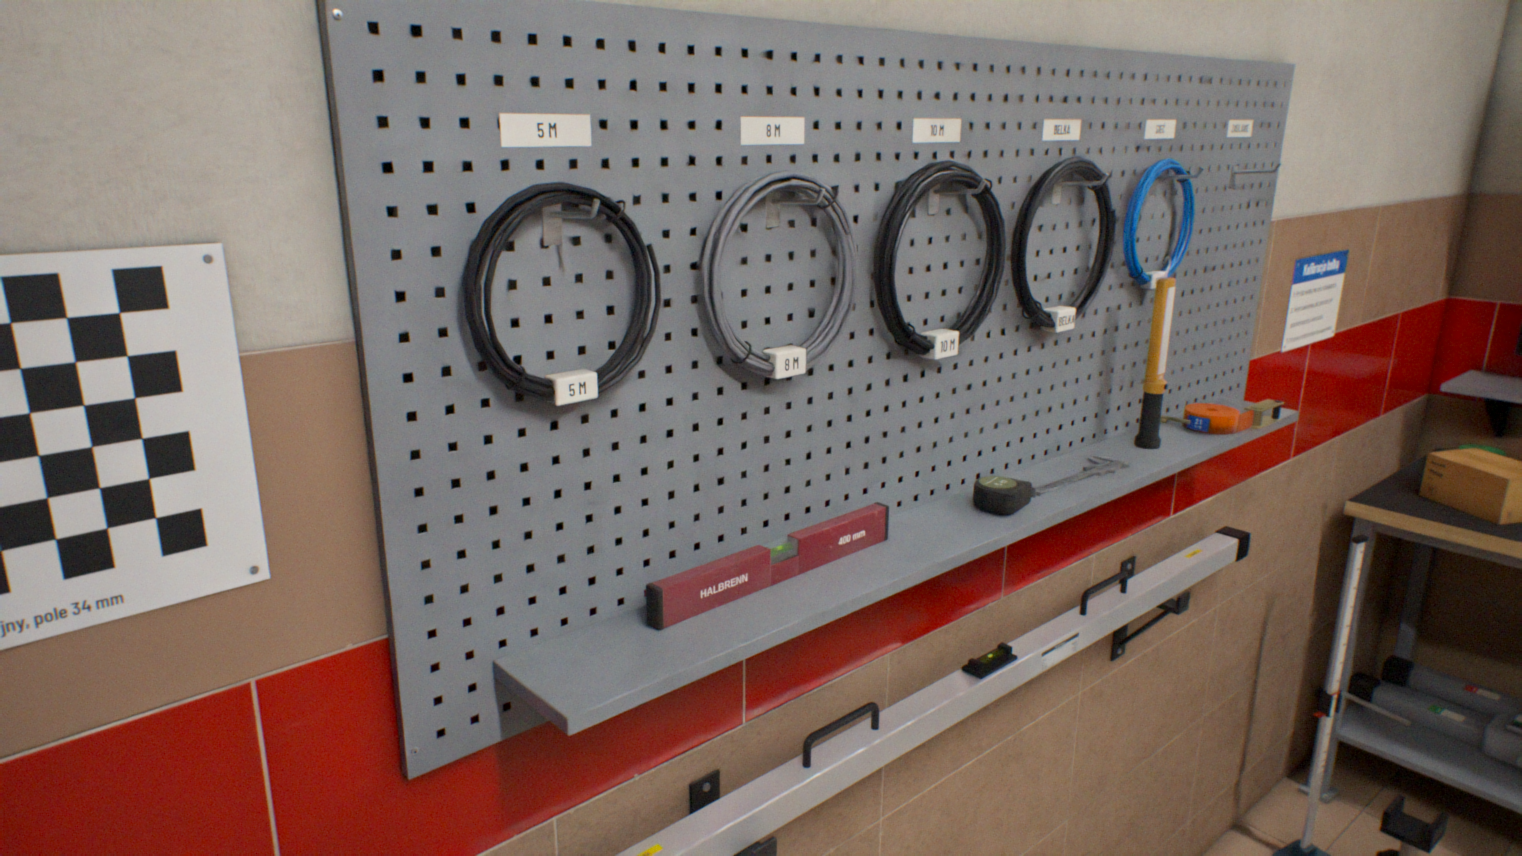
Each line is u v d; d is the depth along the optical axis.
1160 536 2.162
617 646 1.124
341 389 0.943
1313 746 3.194
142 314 0.824
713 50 1.115
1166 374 1.984
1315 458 2.666
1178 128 1.809
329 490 0.956
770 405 1.290
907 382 1.463
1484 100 2.922
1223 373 2.191
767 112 1.184
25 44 0.746
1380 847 2.781
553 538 1.114
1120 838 2.362
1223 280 2.056
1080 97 1.593
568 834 1.244
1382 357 2.834
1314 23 2.115
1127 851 2.405
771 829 1.359
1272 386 2.380
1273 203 2.129
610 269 1.088
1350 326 2.623
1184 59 1.770
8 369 0.775
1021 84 1.487
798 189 1.208
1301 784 3.018
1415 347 3.003
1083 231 1.680
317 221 0.901
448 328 0.981
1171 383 2.006
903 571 1.316
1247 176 2.025
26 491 0.799
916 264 1.419
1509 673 3.167
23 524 0.802
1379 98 2.426
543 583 1.118
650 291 1.093
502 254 1.001
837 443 1.391
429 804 1.104
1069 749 2.094
